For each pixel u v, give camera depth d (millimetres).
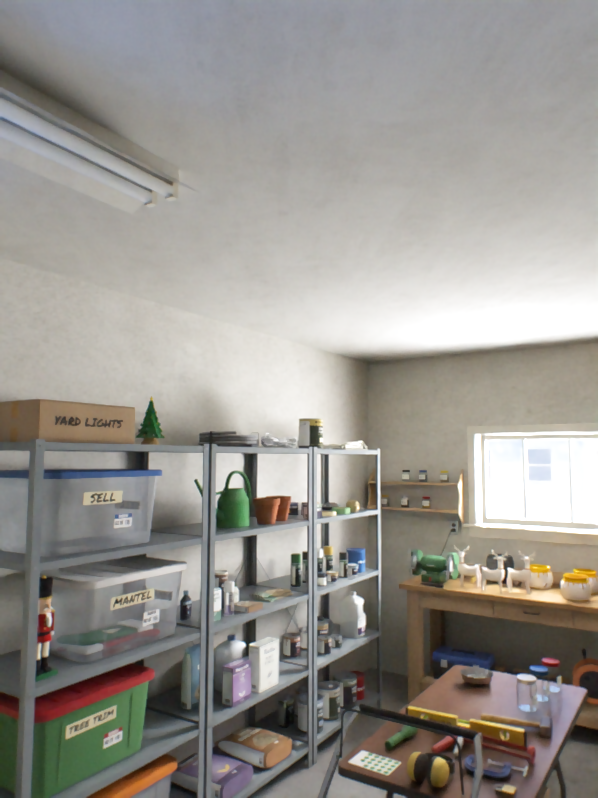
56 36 1228
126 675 2575
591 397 4441
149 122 1542
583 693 2705
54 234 2320
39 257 2587
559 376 4570
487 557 4559
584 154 1698
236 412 3869
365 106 1469
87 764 2355
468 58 1292
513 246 2437
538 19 1176
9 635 2548
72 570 2634
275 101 1449
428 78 1360
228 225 2225
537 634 4514
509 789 1891
